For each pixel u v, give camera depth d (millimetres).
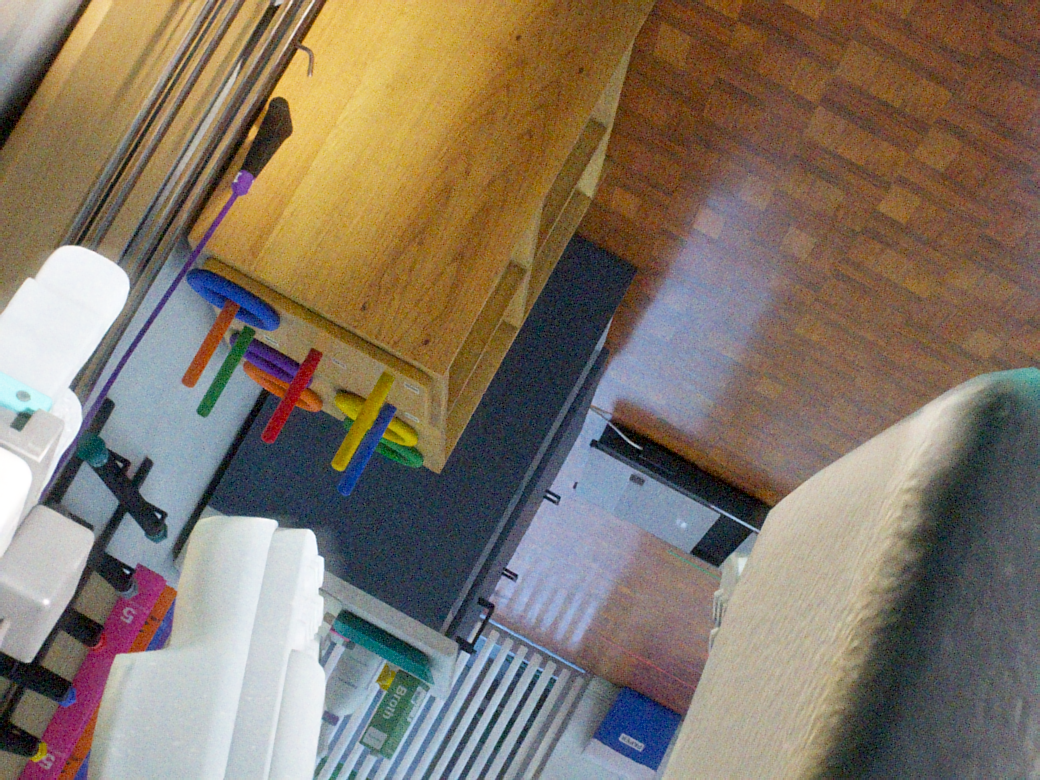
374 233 3538
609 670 12050
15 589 761
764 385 5399
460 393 3955
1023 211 3648
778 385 5337
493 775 12416
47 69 2562
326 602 4939
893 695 62
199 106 3094
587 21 3603
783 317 4833
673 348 5511
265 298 3557
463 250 3538
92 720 4569
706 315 5113
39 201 2635
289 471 4948
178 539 4936
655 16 3692
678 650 10097
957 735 62
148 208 3298
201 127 3326
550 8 3604
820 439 5588
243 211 3536
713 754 75
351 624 5091
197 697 200
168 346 3886
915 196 3830
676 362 5616
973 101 3366
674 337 5416
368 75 3577
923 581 63
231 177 3544
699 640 9524
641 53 3872
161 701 199
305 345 3735
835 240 4232
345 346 3570
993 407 64
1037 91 3223
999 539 63
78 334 806
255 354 4134
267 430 3697
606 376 6115
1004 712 62
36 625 768
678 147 4206
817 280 4497
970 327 4287
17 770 4562
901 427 69
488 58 3588
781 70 3632
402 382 3602
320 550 4924
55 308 810
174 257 3601
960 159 3589
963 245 3921
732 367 5398
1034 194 3563
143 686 201
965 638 62
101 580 4409
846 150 3801
